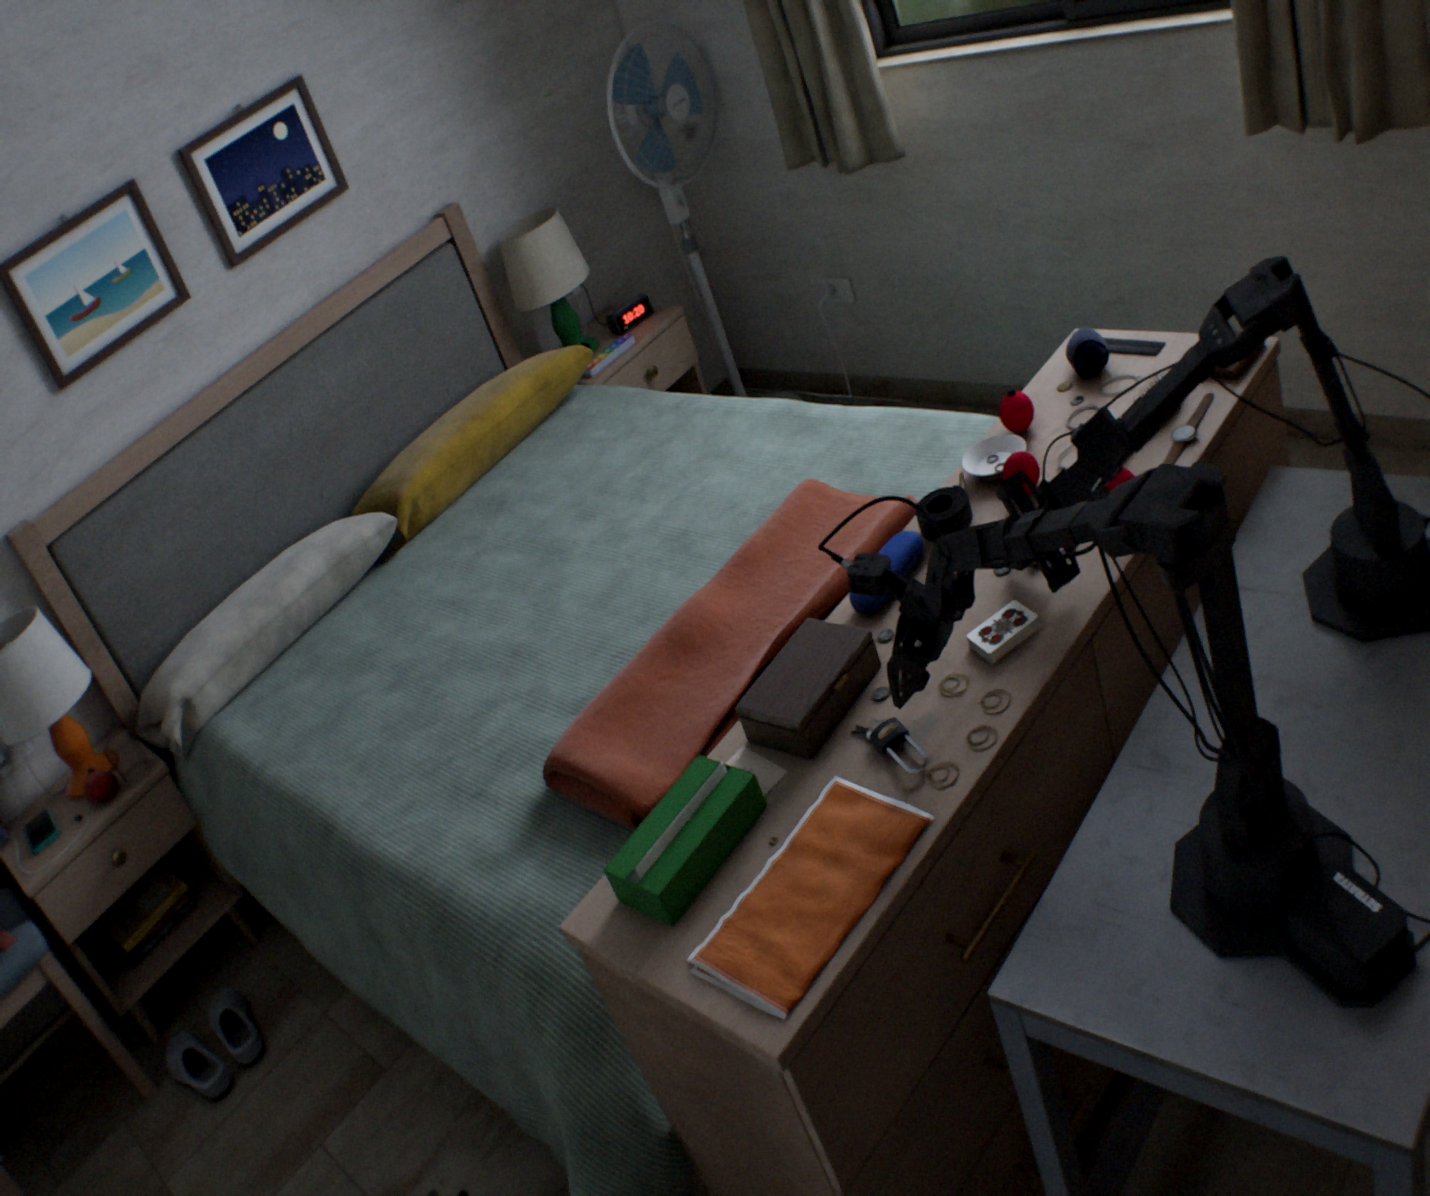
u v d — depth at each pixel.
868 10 3.422
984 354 3.744
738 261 4.280
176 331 3.180
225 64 3.169
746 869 1.571
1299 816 1.317
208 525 3.239
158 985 3.229
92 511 3.052
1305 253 2.860
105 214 2.999
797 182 3.891
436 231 3.621
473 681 2.570
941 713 1.650
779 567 2.374
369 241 3.532
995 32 3.197
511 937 1.924
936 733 1.625
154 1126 2.814
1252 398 1.975
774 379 4.484
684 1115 1.725
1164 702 1.648
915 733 1.640
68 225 2.930
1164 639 1.850
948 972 1.552
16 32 2.805
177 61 3.081
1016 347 3.644
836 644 1.752
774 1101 1.436
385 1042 2.751
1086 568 1.760
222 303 3.257
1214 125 2.850
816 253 4.003
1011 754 1.589
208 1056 2.851
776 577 2.352
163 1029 3.078
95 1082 3.017
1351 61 2.344
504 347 3.826
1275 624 1.673
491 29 3.710
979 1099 1.649
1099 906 1.443
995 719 1.602
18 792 3.012
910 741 1.613
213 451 3.228
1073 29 3.027
